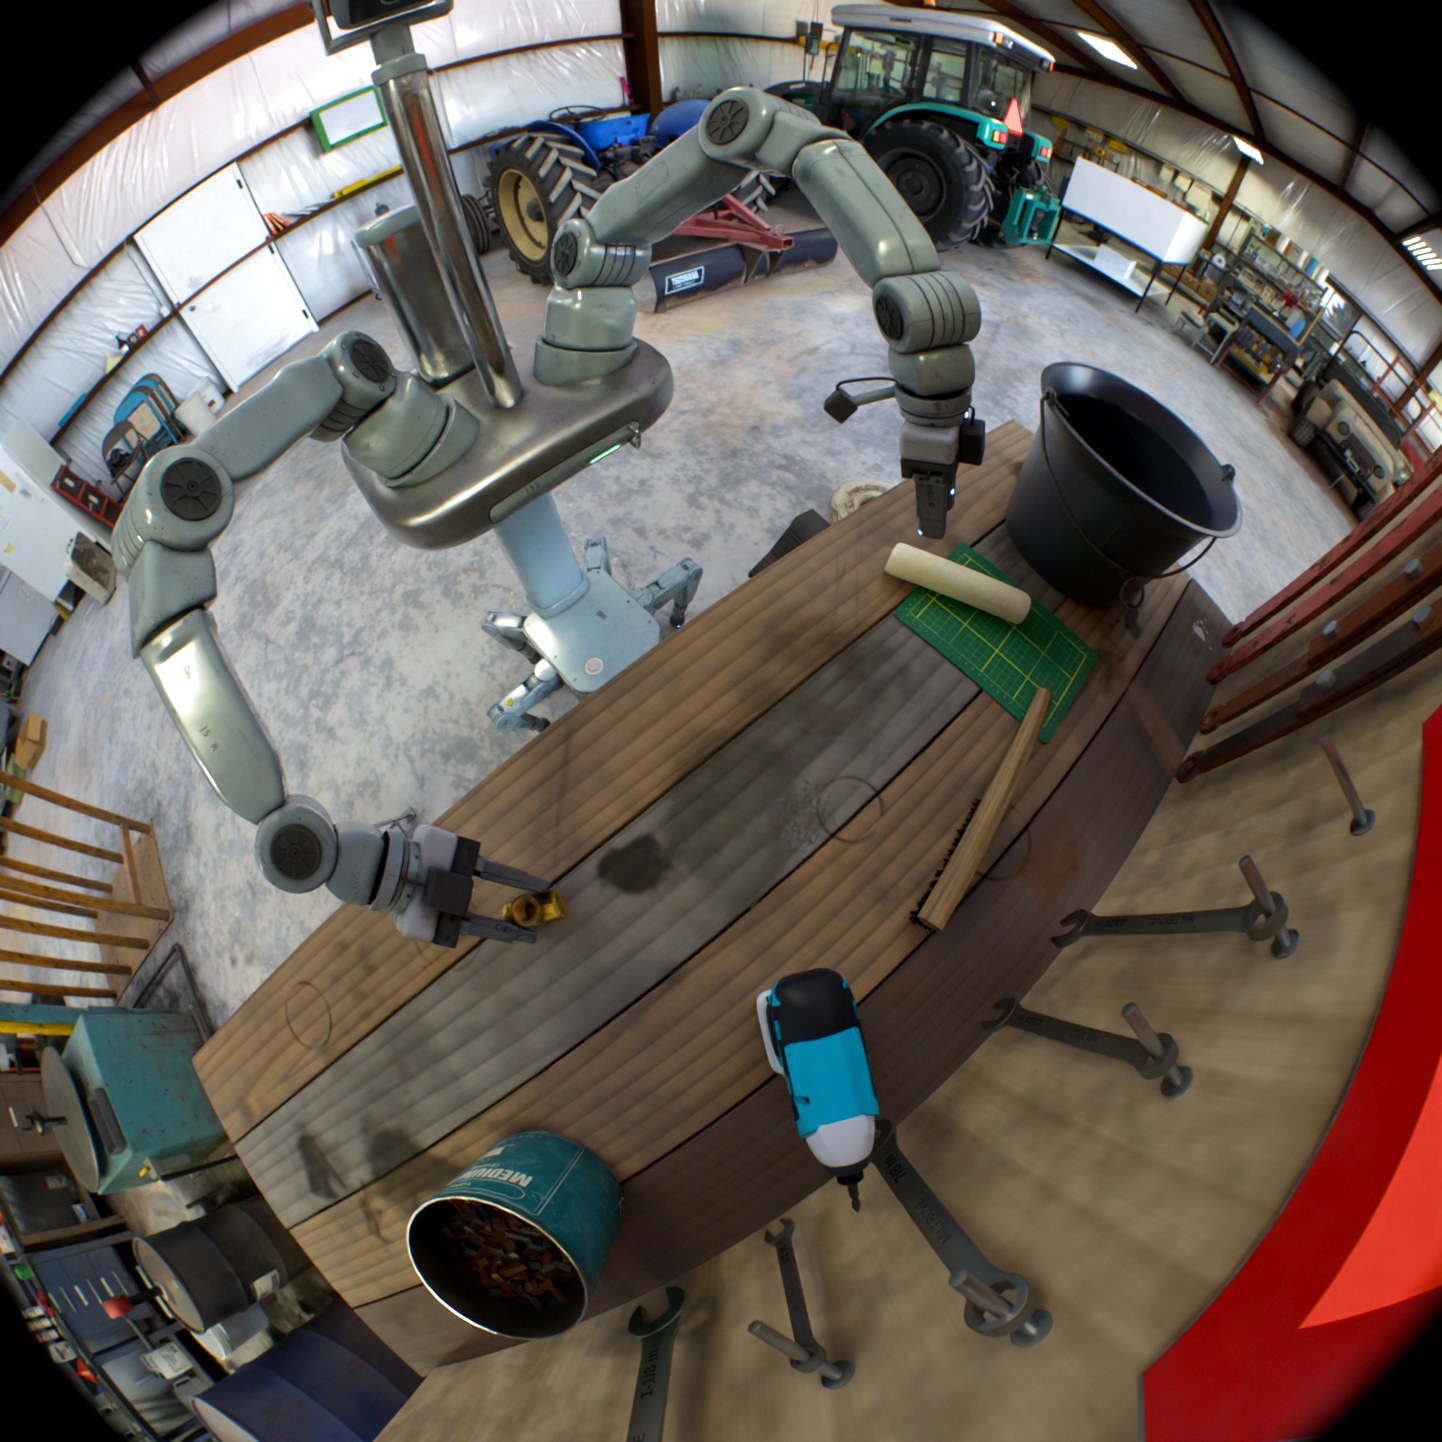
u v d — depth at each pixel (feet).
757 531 5.719
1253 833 0.966
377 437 1.557
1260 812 0.987
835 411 1.325
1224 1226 0.288
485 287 1.392
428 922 1.215
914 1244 0.792
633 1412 0.471
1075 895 1.592
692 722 1.817
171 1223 2.545
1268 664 1.420
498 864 1.420
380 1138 1.329
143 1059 2.637
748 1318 0.819
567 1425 0.524
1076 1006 1.181
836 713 1.822
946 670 1.872
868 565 2.023
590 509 5.896
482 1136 1.364
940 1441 0.239
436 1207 0.959
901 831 1.685
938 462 1.264
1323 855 0.640
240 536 6.336
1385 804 0.495
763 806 1.723
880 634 1.921
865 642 1.910
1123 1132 0.653
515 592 5.527
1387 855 0.435
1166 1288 0.274
